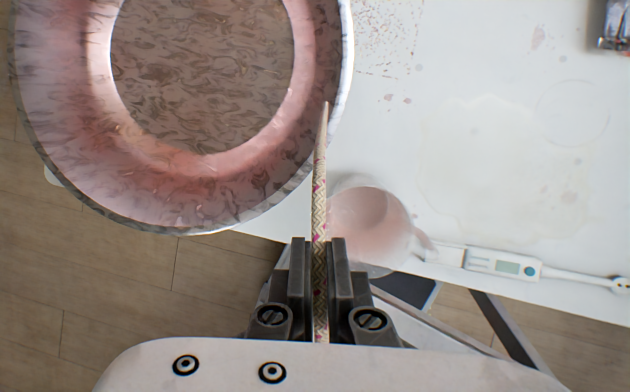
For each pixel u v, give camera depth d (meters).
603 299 0.543
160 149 0.645
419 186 0.578
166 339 0.107
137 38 0.642
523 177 0.549
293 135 0.557
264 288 1.355
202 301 1.471
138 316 1.531
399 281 1.074
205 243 1.448
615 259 0.535
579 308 0.550
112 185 0.571
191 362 0.098
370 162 0.589
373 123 0.583
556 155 0.539
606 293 0.541
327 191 0.606
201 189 0.587
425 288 1.062
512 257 0.547
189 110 0.635
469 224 0.569
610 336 1.208
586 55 0.521
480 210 0.564
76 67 0.626
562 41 0.525
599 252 0.539
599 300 0.544
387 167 0.585
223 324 1.462
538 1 0.527
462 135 0.560
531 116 0.541
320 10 0.519
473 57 0.549
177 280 1.484
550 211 0.546
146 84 0.646
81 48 0.632
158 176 0.615
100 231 1.531
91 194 0.543
